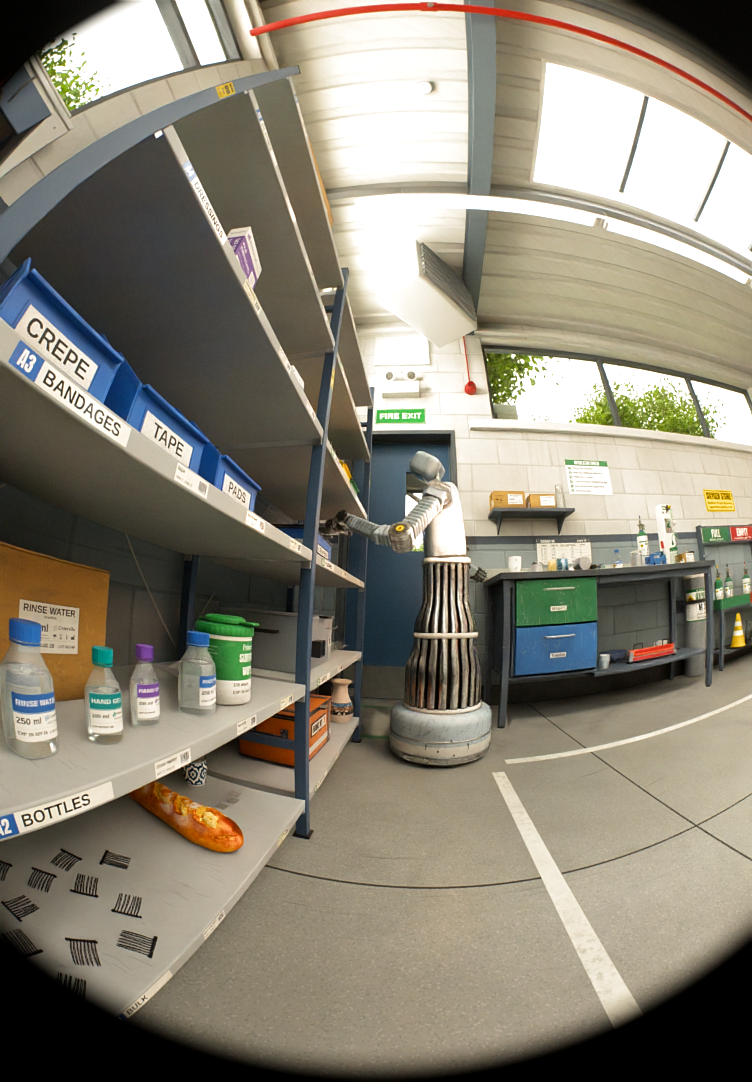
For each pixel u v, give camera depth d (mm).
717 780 508
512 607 1848
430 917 354
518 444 2693
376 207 1694
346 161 1571
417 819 786
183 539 695
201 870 334
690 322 2337
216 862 371
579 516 2466
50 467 302
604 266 2139
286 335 1007
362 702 2315
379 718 1929
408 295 2200
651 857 346
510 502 2384
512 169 1513
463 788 982
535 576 1839
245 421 881
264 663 934
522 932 263
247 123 348
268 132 540
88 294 397
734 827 265
